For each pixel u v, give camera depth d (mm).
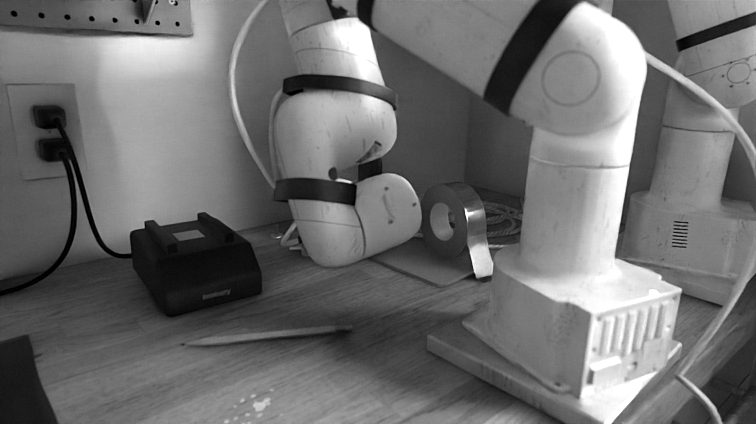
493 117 1114
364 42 504
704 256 652
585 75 315
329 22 487
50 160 627
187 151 769
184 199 783
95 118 681
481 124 1141
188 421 405
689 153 653
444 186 699
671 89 670
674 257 668
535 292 428
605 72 313
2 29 601
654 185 699
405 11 349
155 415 411
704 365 525
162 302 551
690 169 656
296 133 479
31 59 624
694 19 538
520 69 322
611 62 313
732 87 544
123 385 447
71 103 655
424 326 553
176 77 735
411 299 613
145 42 699
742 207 684
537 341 432
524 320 443
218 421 406
